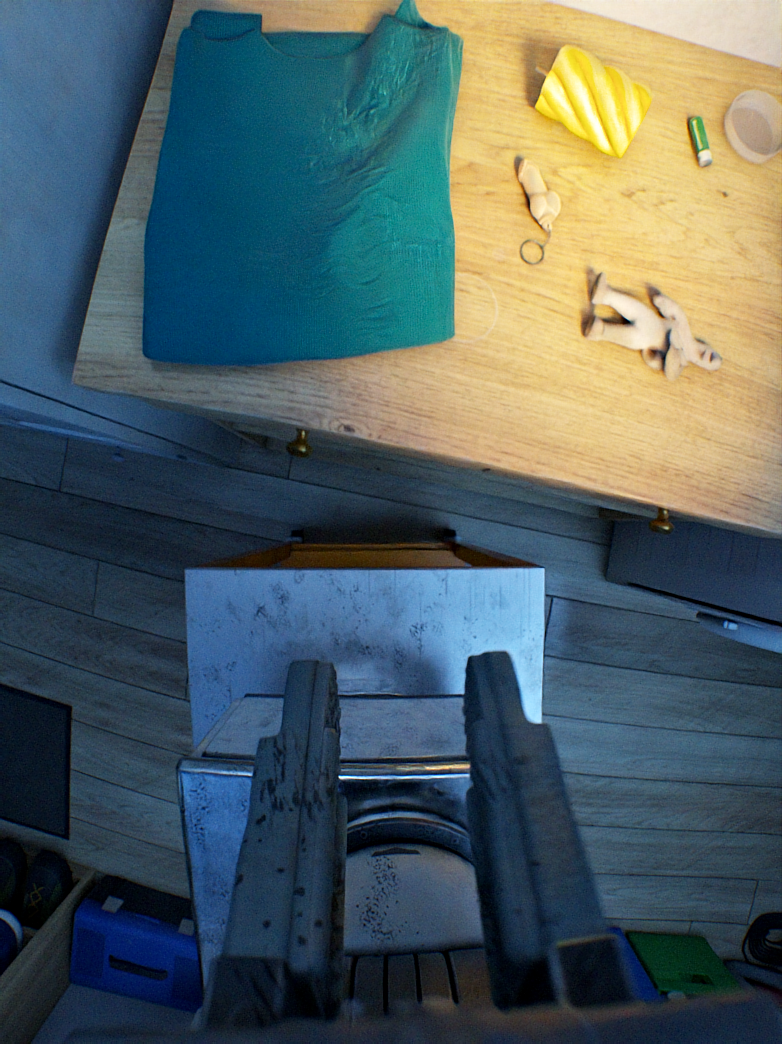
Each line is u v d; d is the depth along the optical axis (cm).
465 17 49.7
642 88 43.5
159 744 136.0
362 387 49.4
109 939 117.6
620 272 50.0
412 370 49.5
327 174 47.1
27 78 39.5
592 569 138.8
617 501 67.5
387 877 29.1
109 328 48.8
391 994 20.6
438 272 46.6
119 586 135.7
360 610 58.8
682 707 139.5
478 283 49.7
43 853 126.1
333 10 49.3
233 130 45.8
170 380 48.9
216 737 39.5
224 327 45.2
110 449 135.6
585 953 6.9
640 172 50.1
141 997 117.8
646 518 105.2
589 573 138.8
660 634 139.3
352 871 29.7
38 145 42.5
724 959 140.0
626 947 129.4
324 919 7.9
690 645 139.5
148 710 135.9
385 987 21.3
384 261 46.5
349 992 21.0
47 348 51.5
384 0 49.5
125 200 48.8
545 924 7.4
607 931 7.3
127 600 135.7
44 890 120.9
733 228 50.4
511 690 11.9
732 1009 5.5
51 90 42.4
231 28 46.2
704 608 89.8
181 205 43.2
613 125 44.5
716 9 47.0
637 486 50.0
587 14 50.0
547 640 138.4
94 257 56.4
